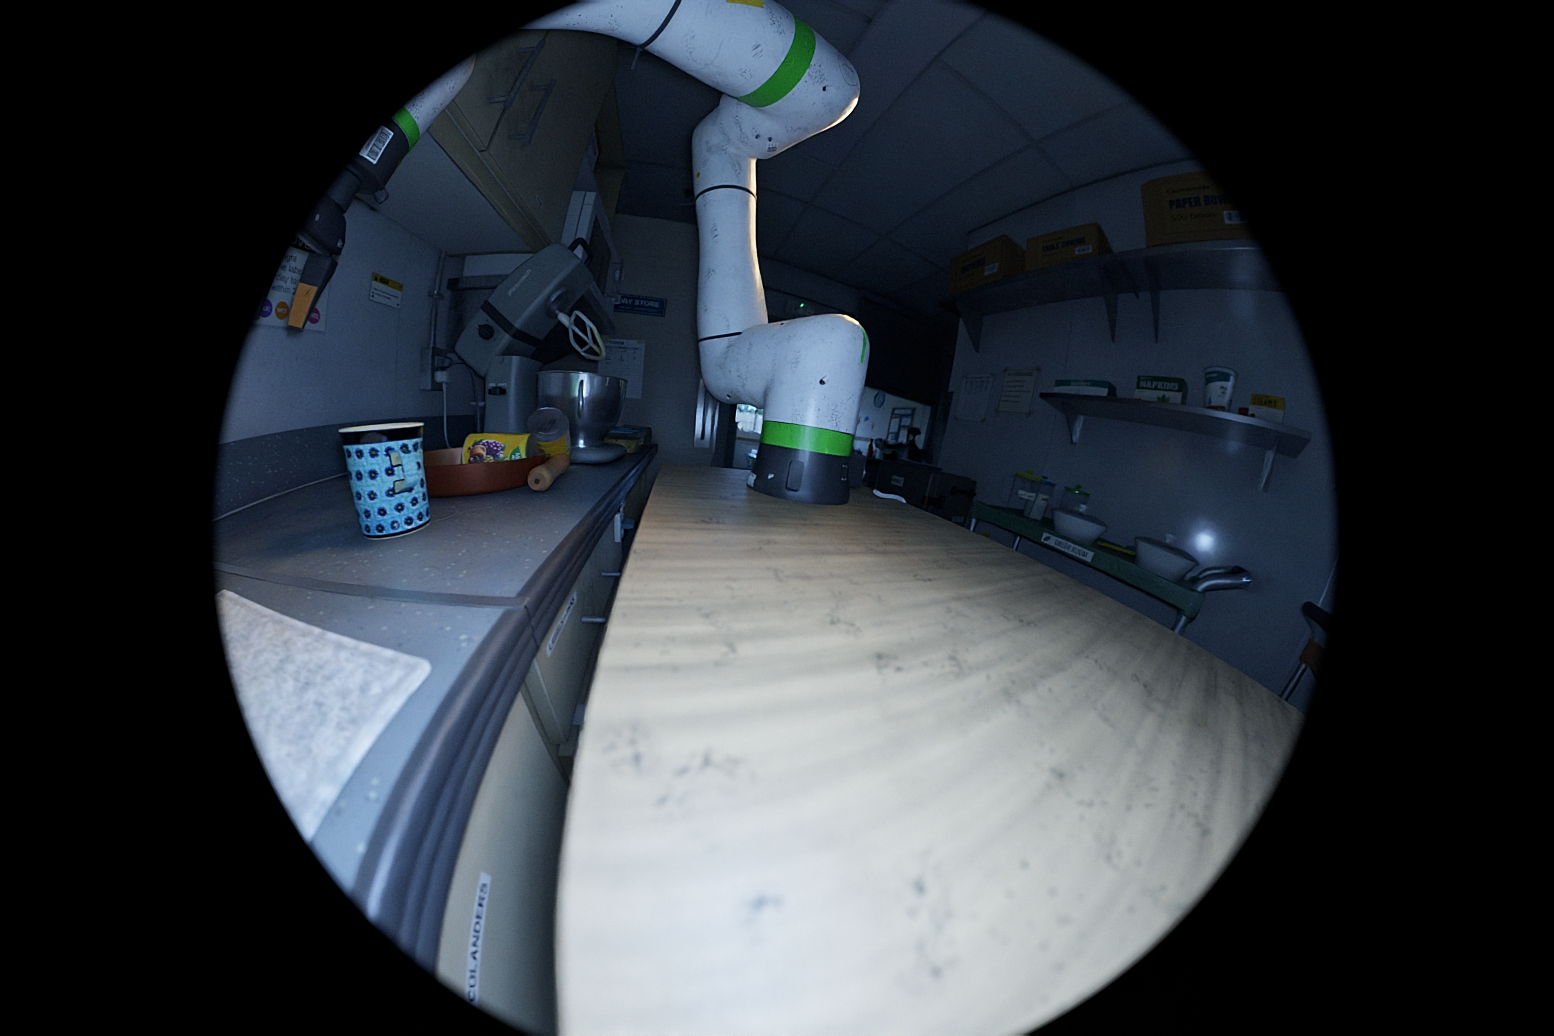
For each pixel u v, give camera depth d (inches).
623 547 45.39
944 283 80.09
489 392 19.70
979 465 59.65
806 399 13.56
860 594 6.56
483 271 19.58
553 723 9.12
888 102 23.25
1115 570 22.55
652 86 22.85
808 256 82.52
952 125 25.37
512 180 10.57
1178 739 2.32
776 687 3.74
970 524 42.16
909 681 4.07
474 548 7.57
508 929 2.60
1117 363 30.83
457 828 2.20
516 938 2.63
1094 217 26.02
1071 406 36.00
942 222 52.32
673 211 62.30
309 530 5.09
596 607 16.58
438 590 5.34
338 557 4.75
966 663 4.54
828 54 5.04
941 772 2.64
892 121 28.25
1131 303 26.07
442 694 3.19
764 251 82.63
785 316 96.48
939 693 3.85
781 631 4.93
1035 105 15.02
